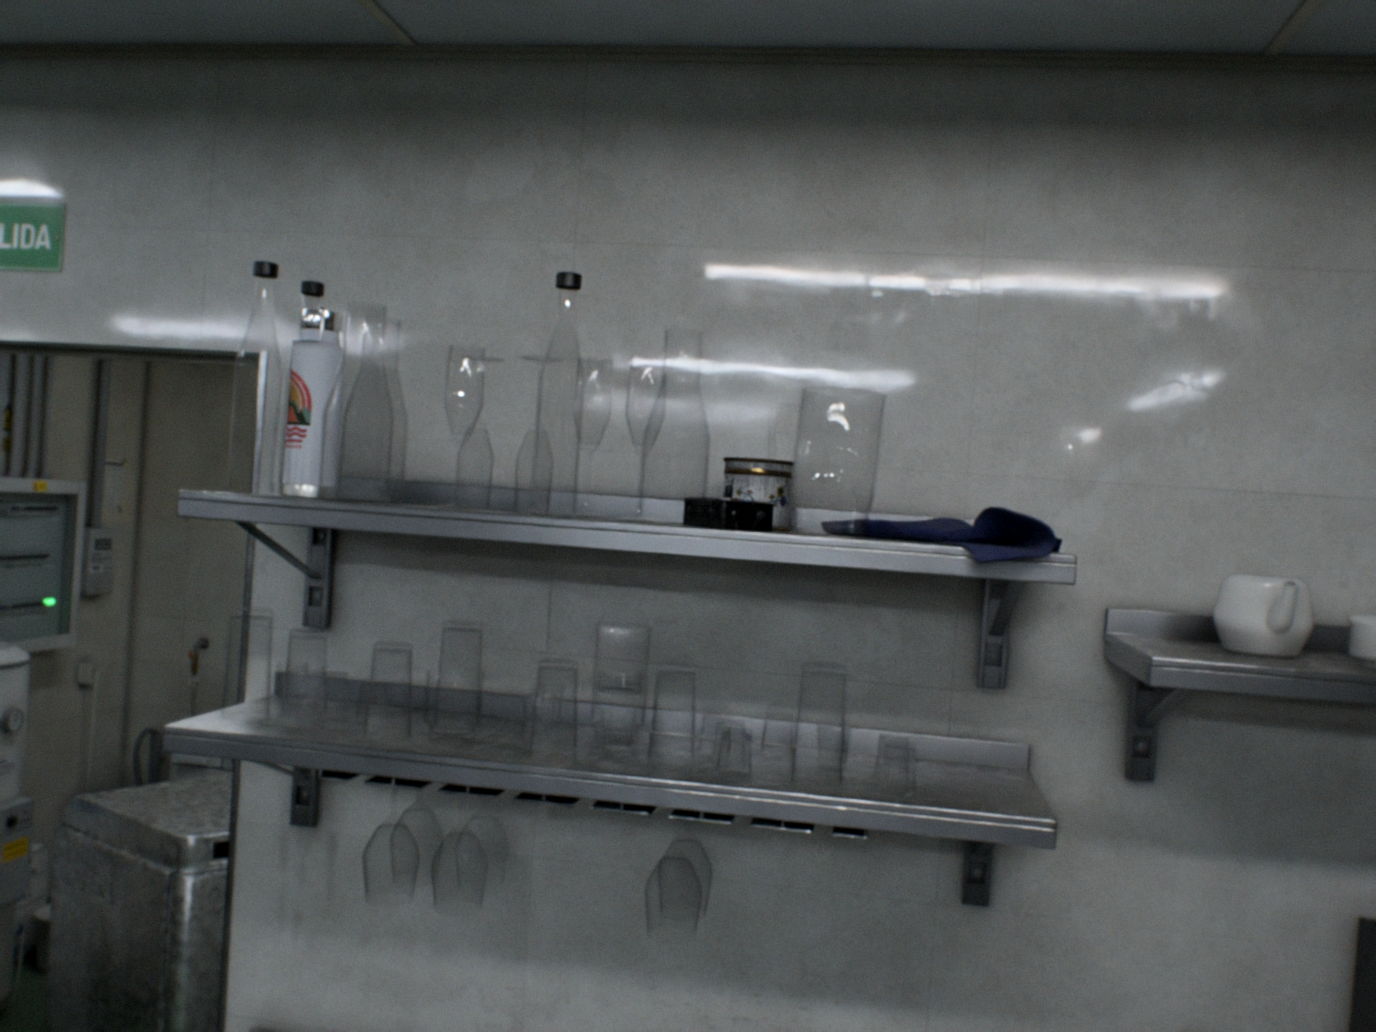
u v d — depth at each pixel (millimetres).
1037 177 1738
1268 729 1689
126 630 5321
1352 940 1672
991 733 1749
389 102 1893
